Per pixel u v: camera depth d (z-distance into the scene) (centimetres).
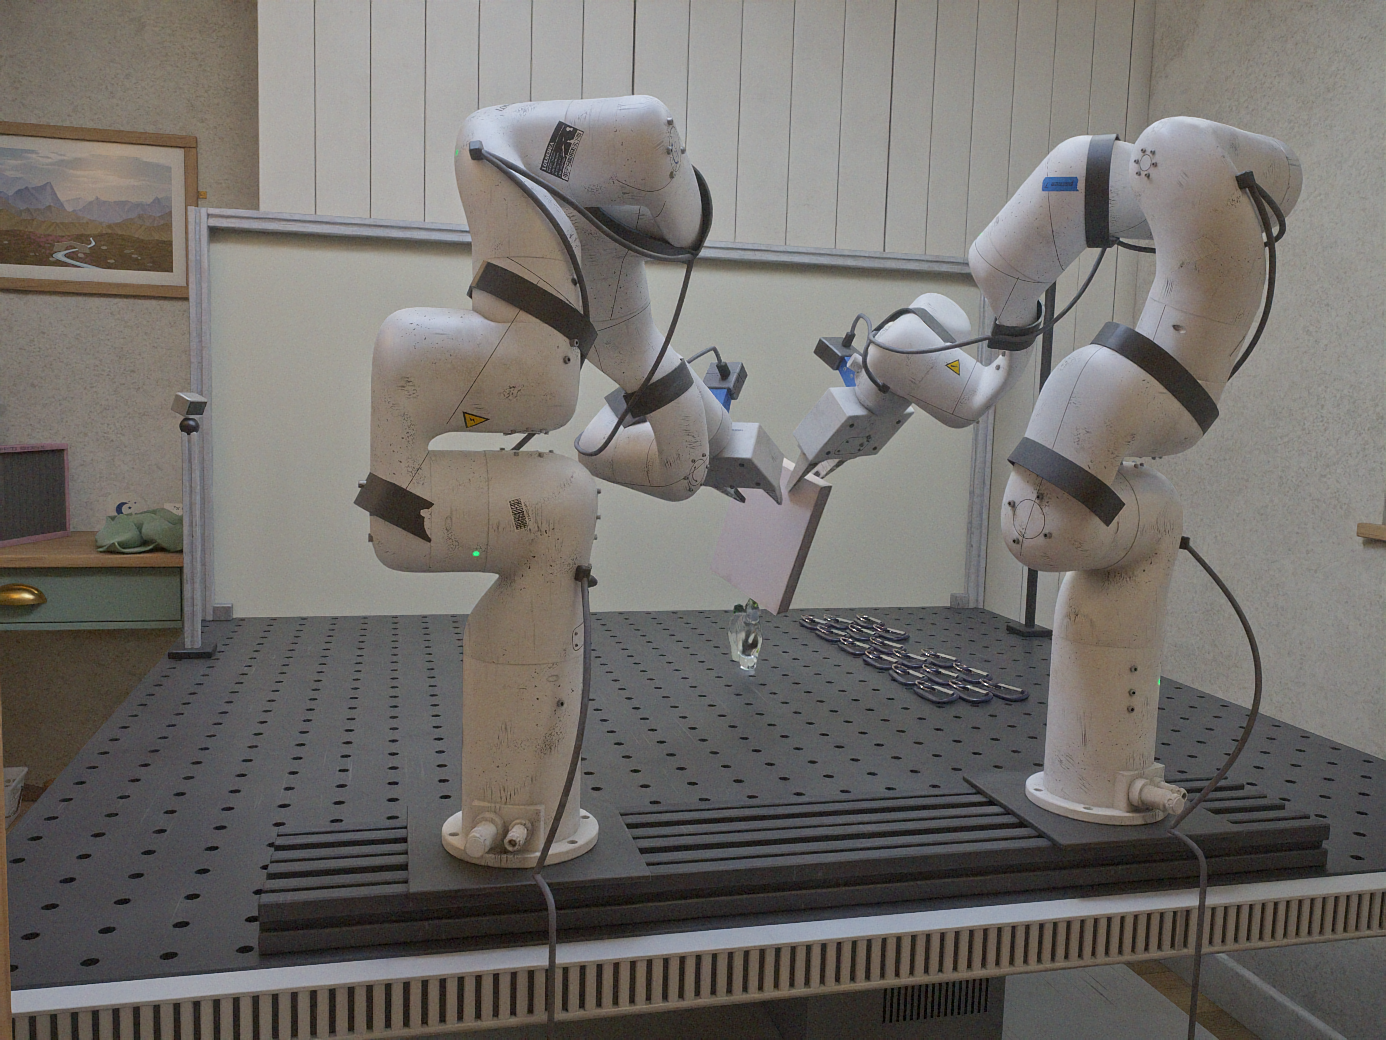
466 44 211.4
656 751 133.9
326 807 112.9
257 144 260.0
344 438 203.9
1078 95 240.9
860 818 103.1
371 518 87.2
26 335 253.3
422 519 85.1
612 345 110.1
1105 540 97.3
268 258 197.6
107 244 254.4
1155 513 100.4
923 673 174.2
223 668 166.4
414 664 172.4
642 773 126.0
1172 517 101.8
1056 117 240.3
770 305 220.2
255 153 260.1
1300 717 202.8
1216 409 97.4
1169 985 228.2
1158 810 102.9
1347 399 192.9
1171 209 92.5
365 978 81.1
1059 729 105.3
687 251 103.0
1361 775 133.2
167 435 262.3
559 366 88.5
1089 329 247.5
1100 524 95.9
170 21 253.1
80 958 82.1
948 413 123.4
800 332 222.3
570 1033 162.0
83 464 258.8
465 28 211.0
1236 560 218.6
